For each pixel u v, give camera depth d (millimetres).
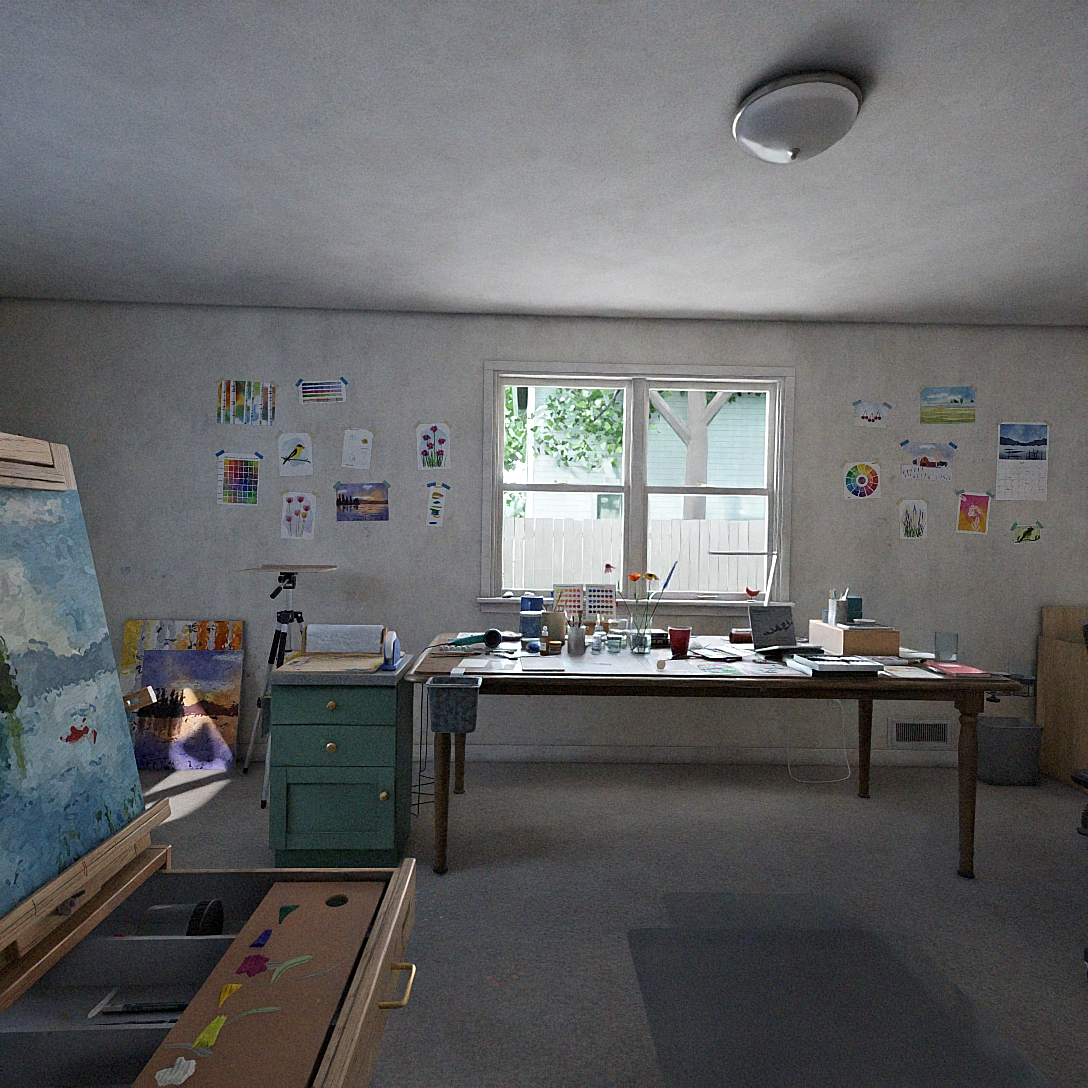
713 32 1636
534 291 3366
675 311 3632
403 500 3739
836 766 3812
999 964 2085
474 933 2170
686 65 1748
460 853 2699
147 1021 704
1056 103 1897
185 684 3641
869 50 1693
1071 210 2498
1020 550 3841
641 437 3780
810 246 2807
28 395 3672
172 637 3688
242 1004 659
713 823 3023
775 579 3816
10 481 711
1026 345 3818
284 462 3715
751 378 3779
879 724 3839
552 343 3744
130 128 2079
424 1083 1591
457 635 3300
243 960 724
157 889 885
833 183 2313
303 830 2504
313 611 3737
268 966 714
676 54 1709
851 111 1820
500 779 3506
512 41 1674
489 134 2057
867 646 2856
